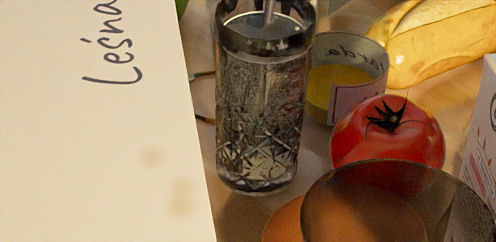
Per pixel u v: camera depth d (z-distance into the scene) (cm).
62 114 59.6
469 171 54.7
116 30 65.7
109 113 59.5
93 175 55.7
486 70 51.0
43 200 54.4
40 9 67.9
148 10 67.3
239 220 71.4
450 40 82.6
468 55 84.2
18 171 56.1
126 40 64.9
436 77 84.7
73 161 56.6
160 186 54.8
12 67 63.2
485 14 84.3
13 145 57.8
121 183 55.1
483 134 52.4
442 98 82.6
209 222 52.7
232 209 72.2
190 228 52.4
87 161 56.5
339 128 71.2
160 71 62.3
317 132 78.9
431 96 82.7
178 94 60.6
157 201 54.0
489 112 50.2
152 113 59.4
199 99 81.4
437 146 70.1
